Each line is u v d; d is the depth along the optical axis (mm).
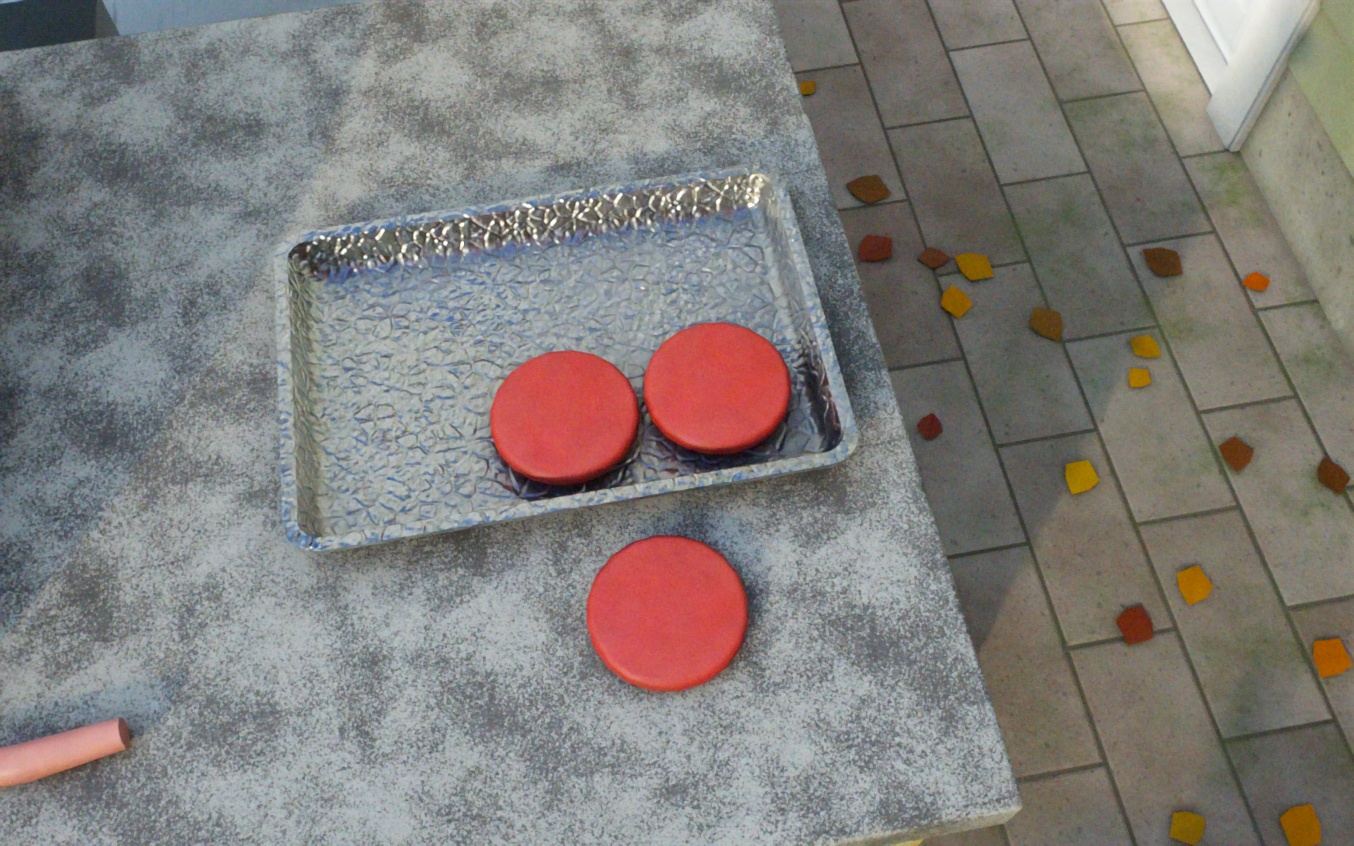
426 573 748
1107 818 1541
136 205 889
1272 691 1615
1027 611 1673
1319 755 1574
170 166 906
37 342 833
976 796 679
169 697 713
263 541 760
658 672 700
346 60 954
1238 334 1881
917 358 1869
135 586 747
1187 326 1889
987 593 1686
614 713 705
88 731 685
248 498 774
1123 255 1955
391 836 674
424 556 753
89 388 815
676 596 720
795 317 820
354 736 701
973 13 2217
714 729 699
